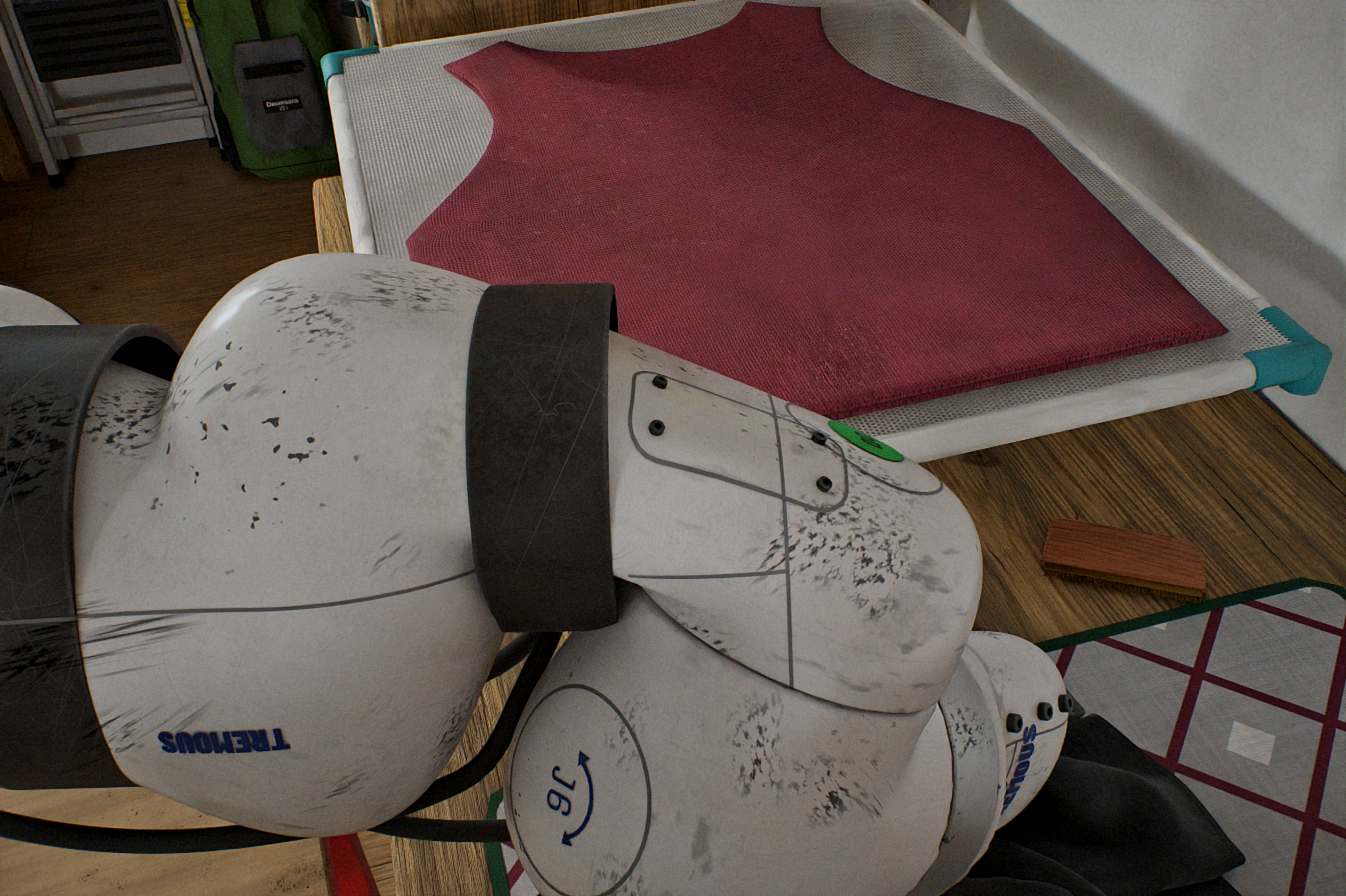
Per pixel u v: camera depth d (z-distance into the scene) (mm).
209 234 2677
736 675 237
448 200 759
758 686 236
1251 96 739
